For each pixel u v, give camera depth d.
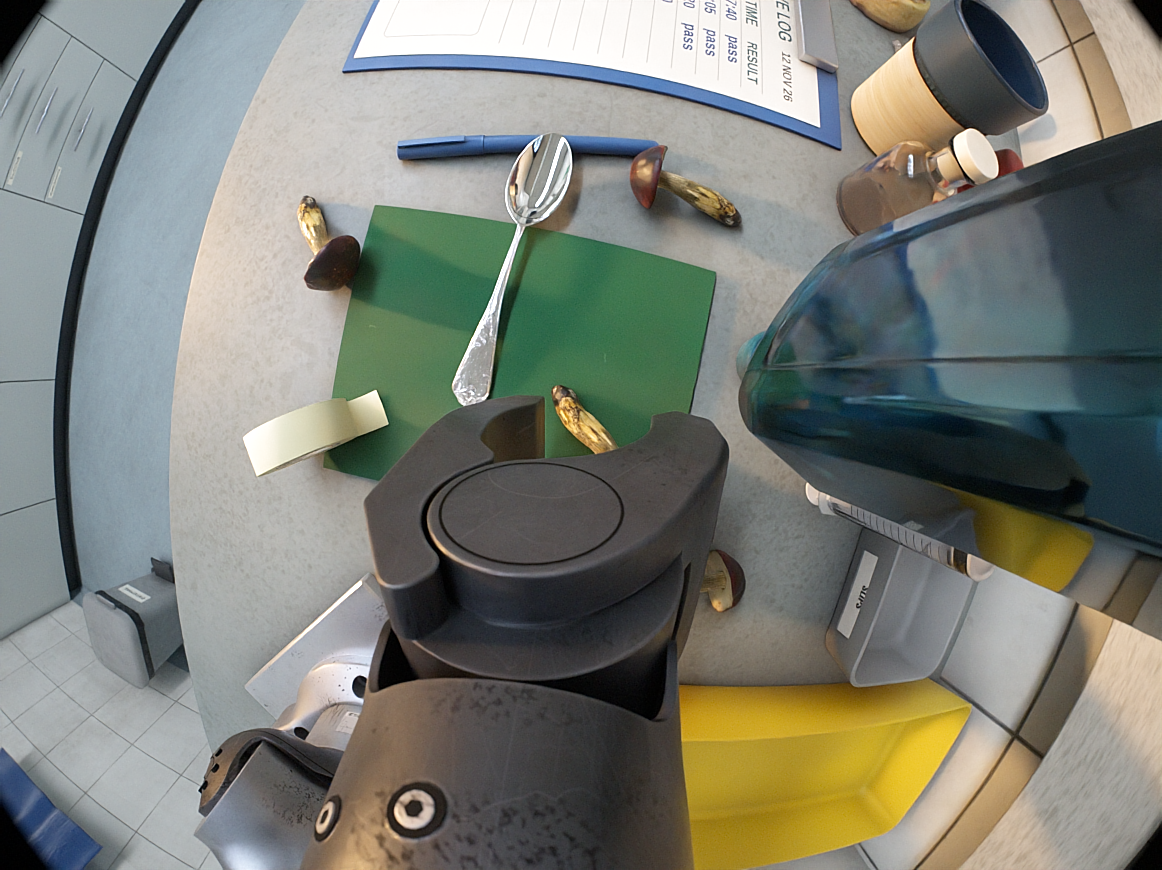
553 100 0.211
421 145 0.198
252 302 0.207
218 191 0.195
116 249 0.919
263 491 0.220
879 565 0.224
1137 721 0.080
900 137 0.199
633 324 0.225
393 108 0.202
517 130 0.211
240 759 0.122
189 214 0.951
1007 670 0.219
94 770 0.451
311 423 0.171
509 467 0.104
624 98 0.214
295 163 0.200
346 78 0.196
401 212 0.208
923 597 0.258
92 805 0.357
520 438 0.155
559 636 0.075
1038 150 0.219
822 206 0.231
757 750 0.267
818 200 0.230
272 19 0.878
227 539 0.220
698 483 0.101
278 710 0.221
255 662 0.230
